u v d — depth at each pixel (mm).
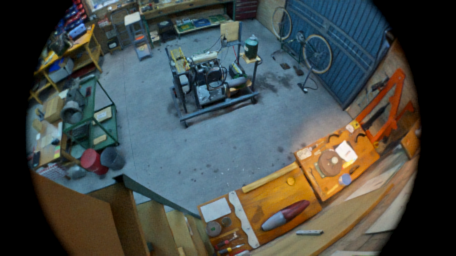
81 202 272
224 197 1335
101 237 279
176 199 2123
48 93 3193
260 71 3240
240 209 1238
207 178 2261
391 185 588
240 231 1205
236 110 2788
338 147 1516
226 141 2523
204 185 2215
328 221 774
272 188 1363
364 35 1859
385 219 374
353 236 451
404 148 722
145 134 2587
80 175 2210
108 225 327
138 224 365
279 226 1214
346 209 769
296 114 2748
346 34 2134
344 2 1888
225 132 2595
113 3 2872
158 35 3985
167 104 2864
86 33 2777
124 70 3354
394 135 1936
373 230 373
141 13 2910
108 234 309
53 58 2470
